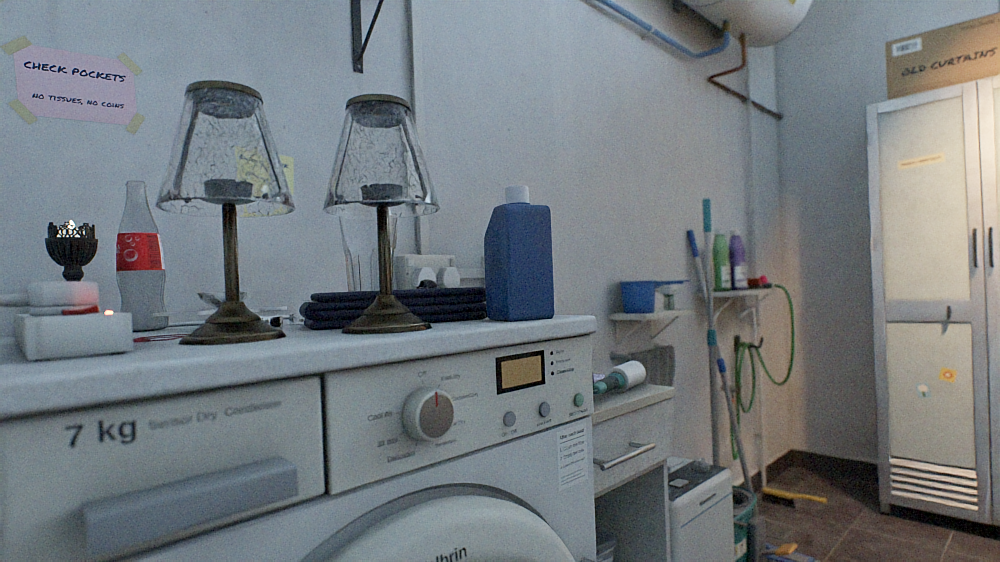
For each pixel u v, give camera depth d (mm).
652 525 1200
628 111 1893
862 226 2639
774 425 2765
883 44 2552
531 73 1548
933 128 2095
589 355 718
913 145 2143
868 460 2643
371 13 1189
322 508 461
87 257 682
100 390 344
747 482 2015
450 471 557
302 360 437
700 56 2161
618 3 1868
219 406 403
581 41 1716
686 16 2215
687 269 2161
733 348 2443
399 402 512
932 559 1895
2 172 764
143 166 884
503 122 1464
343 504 474
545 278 665
